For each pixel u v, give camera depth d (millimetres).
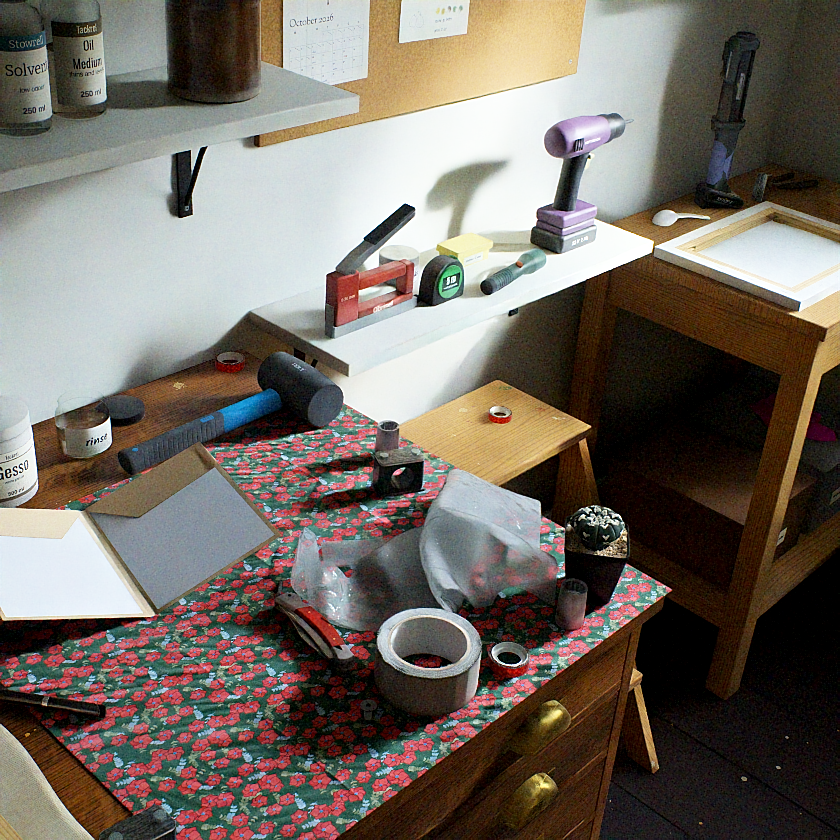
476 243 2021
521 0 1970
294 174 1779
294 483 1500
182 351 1758
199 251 1706
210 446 1560
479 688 1209
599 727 1422
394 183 1943
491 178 2119
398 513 1460
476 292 1929
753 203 2553
